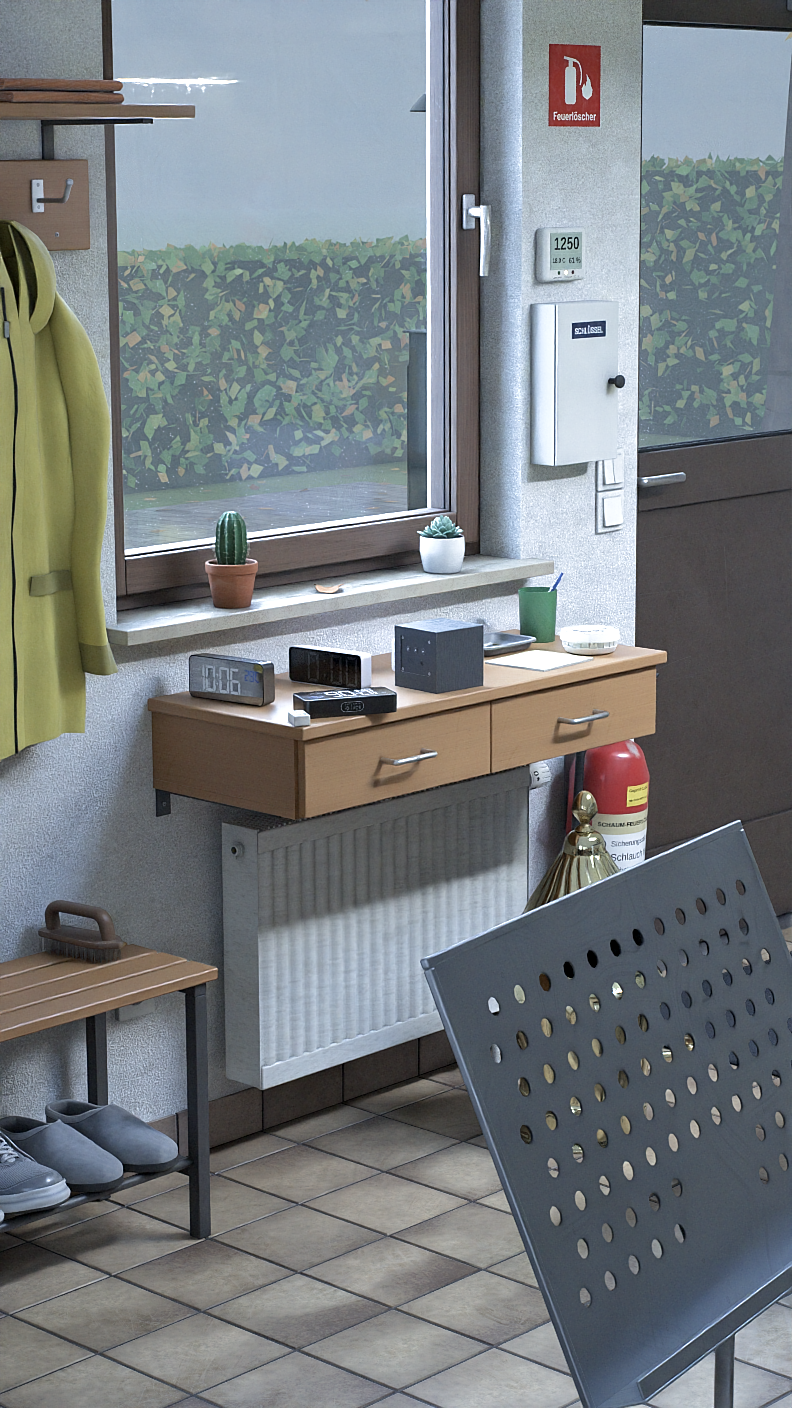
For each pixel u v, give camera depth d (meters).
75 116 4.036
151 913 4.715
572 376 5.234
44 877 4.532
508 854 5.196
